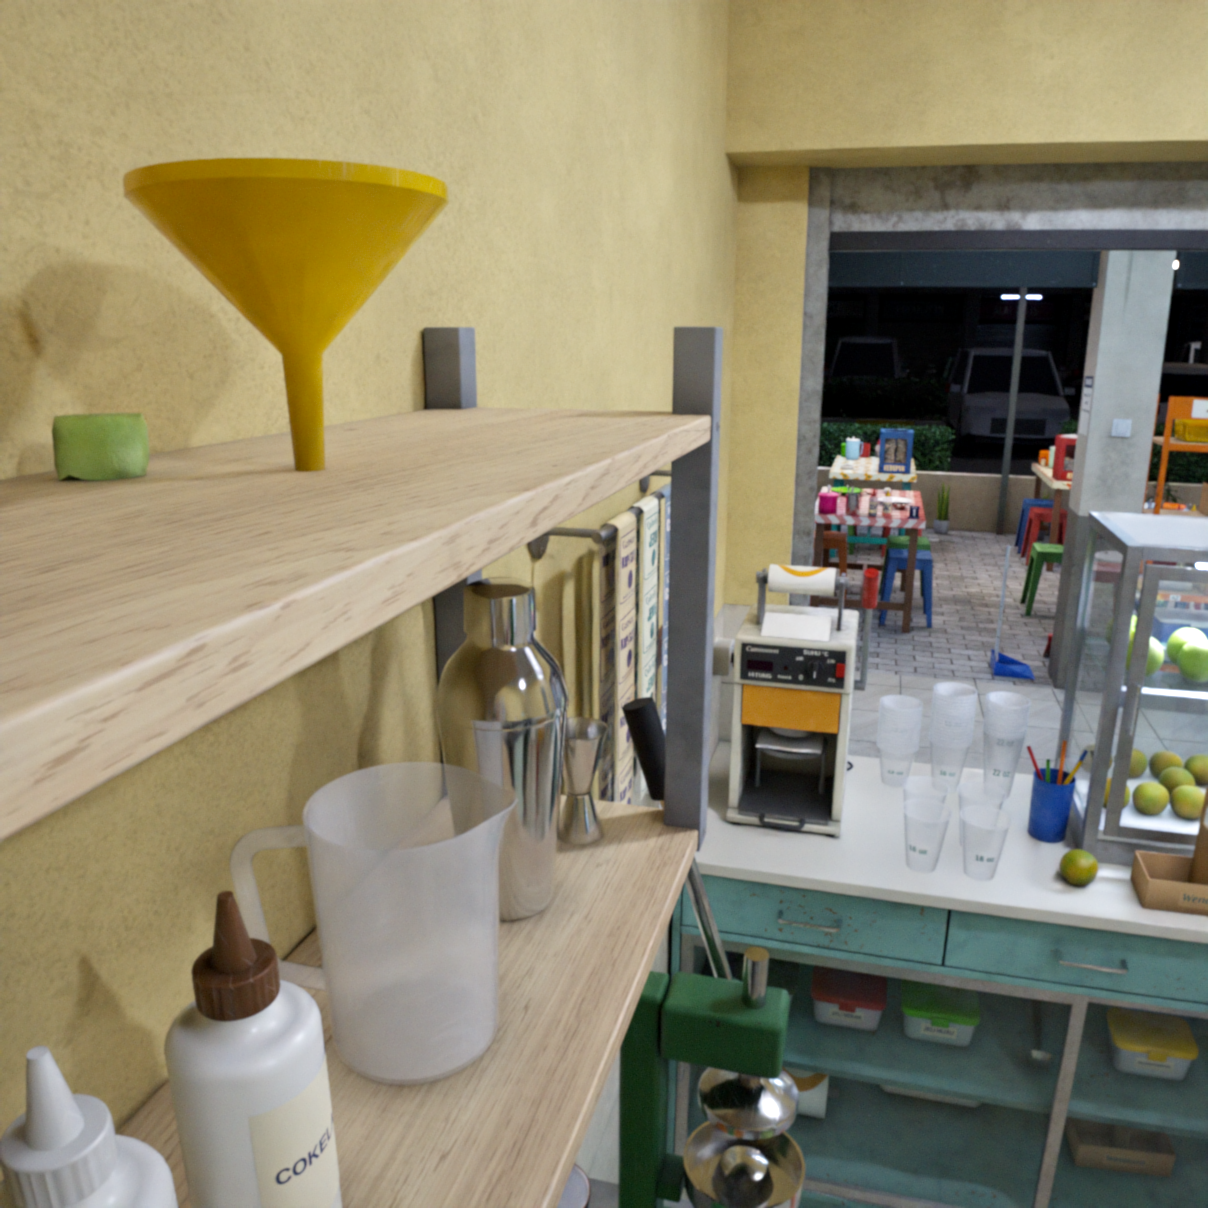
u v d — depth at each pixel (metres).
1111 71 1.662
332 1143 0.392
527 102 0.880
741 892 1.836
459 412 0.693
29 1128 0.276
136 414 0.377
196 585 0.210
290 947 0.606
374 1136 0.459
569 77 0.984
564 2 0.952
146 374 0.451
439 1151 0.450
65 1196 0.273
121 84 0.418
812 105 1.813
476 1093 0.487
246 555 0.239
